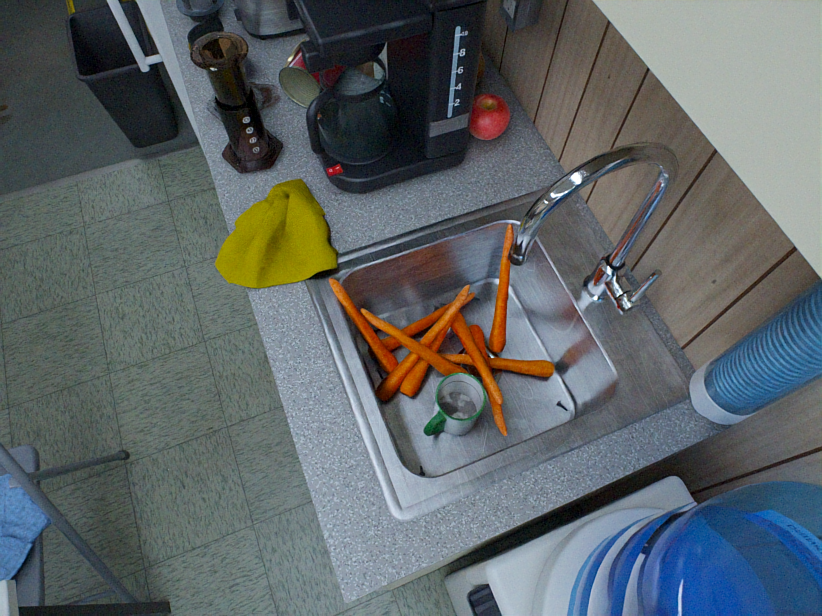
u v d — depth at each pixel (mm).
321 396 818
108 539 1546
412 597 1513
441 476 771
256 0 1073
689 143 718
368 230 952
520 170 1025
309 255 906
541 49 969
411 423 978
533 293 1029
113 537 1549
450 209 979
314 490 758
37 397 1718
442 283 1063
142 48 2144
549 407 1001
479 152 1041
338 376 833
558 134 1010
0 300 1861
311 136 876
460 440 968
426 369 999
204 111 1060
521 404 1001
